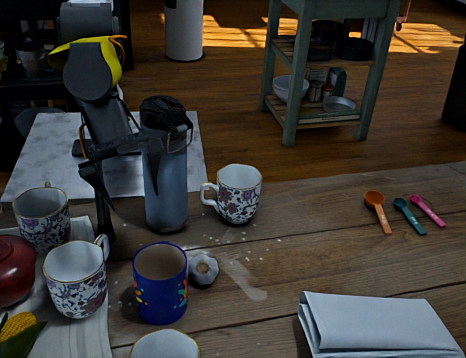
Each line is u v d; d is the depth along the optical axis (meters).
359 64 2.570
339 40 2.699
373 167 2.629
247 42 4.238
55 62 0.612
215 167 2.531
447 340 0.690
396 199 1.003
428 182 1.089
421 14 5.413
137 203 0.959
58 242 0.802
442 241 0.920
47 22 4.352
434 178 1.105
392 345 0.653
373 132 2.971
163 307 0.693
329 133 2.924
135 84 3.345
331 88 2.968
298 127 2.706
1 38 3.600
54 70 2.320
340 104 2.970
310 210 0.975
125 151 0.616
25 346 0.633
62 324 0.707
